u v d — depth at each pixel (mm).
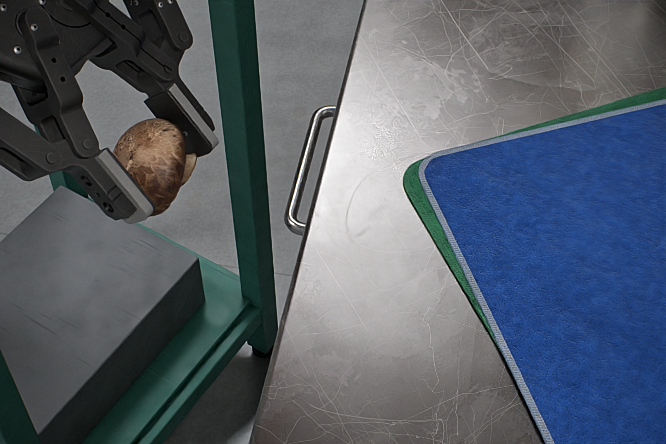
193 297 1497
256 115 1270
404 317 607
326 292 618
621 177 669
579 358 583
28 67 468
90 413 1378
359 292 618
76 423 1357
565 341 590
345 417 566
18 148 458
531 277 619
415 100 721
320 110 878
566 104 718
